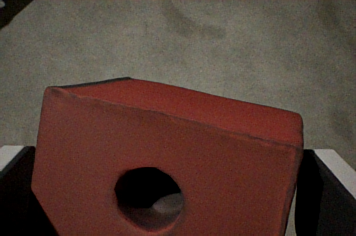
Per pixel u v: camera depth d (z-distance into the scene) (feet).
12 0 4.236
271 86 4.085
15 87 4.047
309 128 4.005
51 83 4.060
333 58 4.155
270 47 4.168
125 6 4.236
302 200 0.361
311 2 4.277
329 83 4.101
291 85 4.090
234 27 4.206
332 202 0.292
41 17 4.200
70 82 4.065
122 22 4.200
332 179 0.297
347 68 4.136
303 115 4.031
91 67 4.099
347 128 4.010
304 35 4.200
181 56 4.135
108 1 4.245
